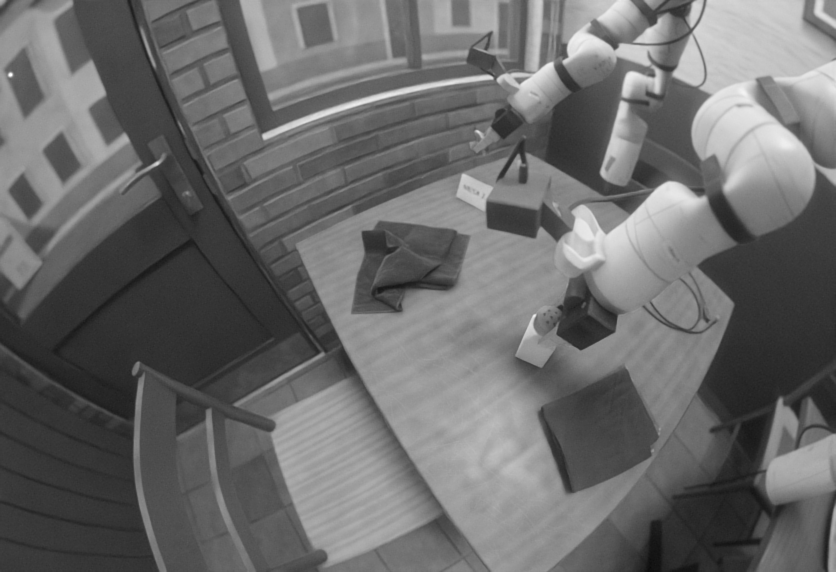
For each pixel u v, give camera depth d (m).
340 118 0.638
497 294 0.483
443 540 0.788
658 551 0.574
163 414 0.329
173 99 0.369
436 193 0.681
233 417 0.513
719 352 0.787
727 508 0.583
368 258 0.555
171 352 0.777
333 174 0.741
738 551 0.426
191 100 0.397
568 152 1.080
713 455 0.755
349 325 0.469
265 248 0.768
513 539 0.262
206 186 0.556
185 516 0.254
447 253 0.542
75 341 0.485
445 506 0.297
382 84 0.675
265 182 0.639
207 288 0.742
